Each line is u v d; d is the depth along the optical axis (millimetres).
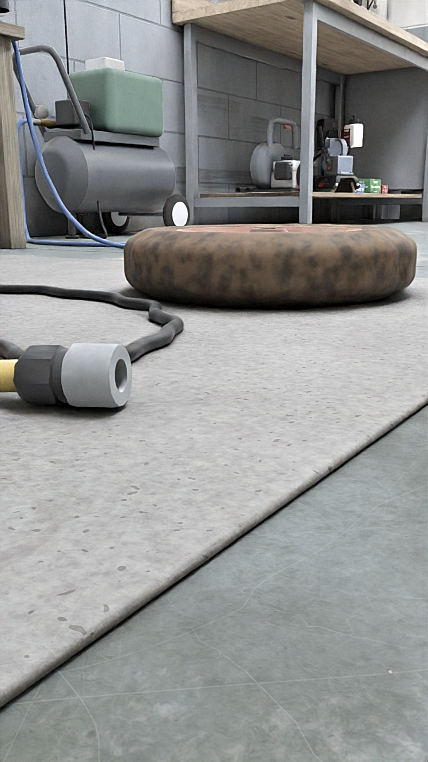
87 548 223
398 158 4042
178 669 172
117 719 155
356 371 453
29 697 163
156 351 519
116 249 1778
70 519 243
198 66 3112
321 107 4105
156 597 203
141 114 2410
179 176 3109
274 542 236
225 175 3399
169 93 2977
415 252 791
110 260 1430
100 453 307
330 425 344
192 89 2976
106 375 353
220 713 157
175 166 3077
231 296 704
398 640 183
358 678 168
